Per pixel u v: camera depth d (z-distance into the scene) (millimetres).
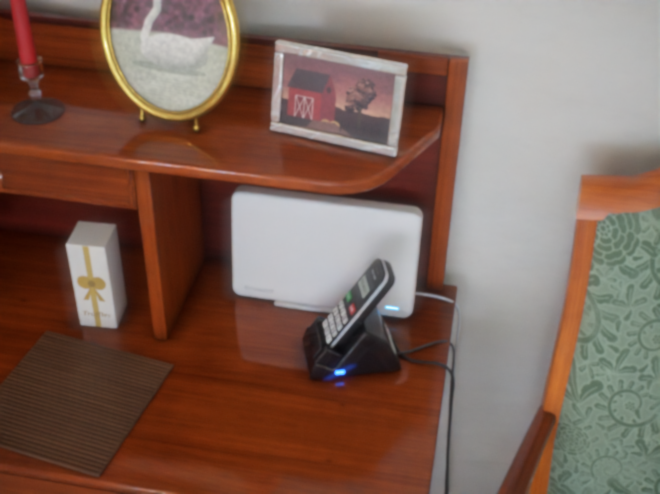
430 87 1335
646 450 1407
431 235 1475
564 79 1348
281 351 1425
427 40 1351
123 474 1247
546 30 1310
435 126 1303
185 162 1225
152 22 1234
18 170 1305
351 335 1361
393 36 1357
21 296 1510
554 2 1285
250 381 1377
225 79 1230
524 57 1339
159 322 1418
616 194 1293
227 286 1536
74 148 1246
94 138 1265
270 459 1270
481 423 1777
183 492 1226
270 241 1451
